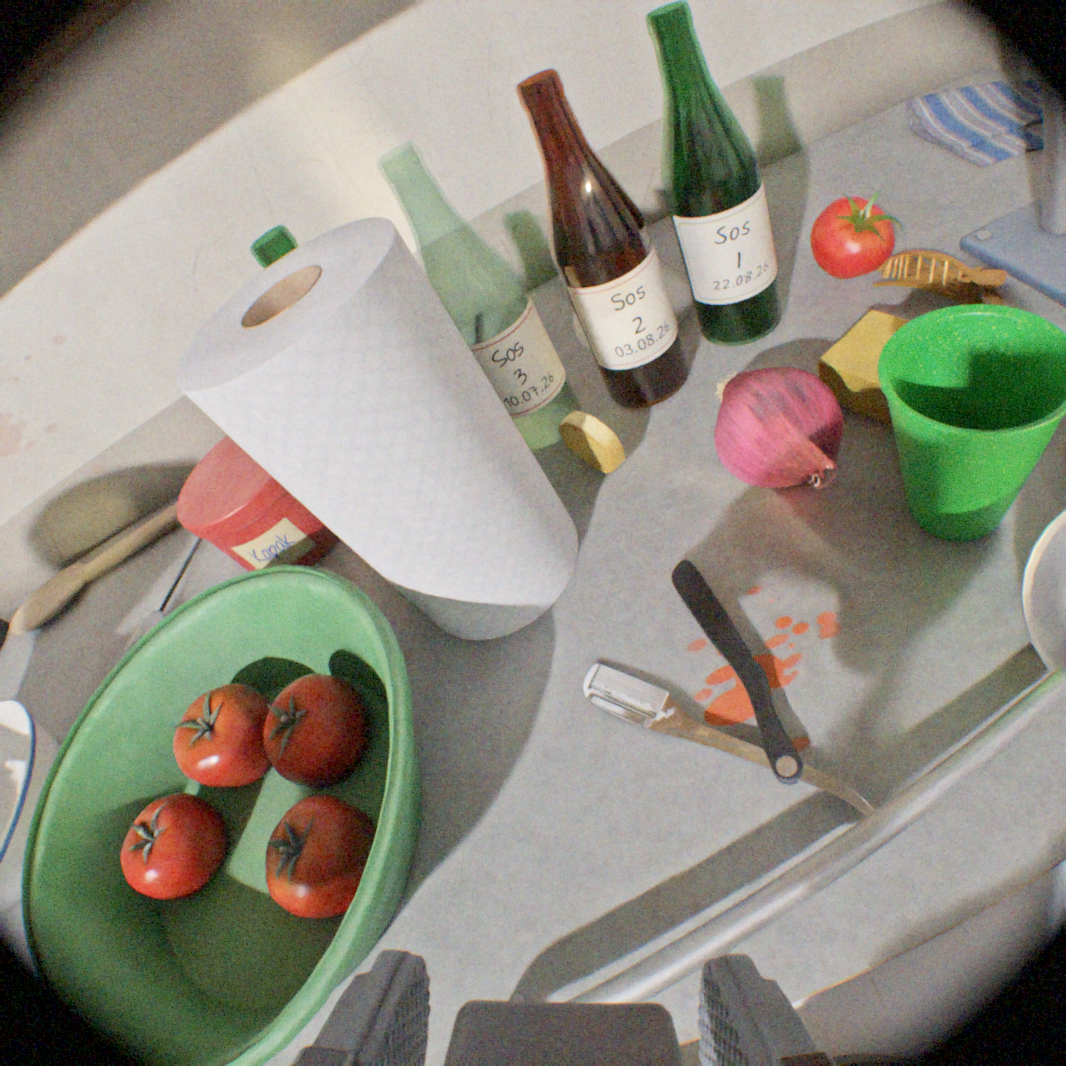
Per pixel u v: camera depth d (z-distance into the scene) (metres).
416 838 0.311
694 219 0.381
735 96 0.565
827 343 0.421
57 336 0.555
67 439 0.631
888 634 0.284
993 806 0.221
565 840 0.289
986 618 0.267
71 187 0.472
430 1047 0.250
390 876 0.264
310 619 0.390
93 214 0.493
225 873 0.348
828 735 0.269
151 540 0.660
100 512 0.707
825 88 0.576
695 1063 0.338
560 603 0.379
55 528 0.703
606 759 0.307
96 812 0.361
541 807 0.305
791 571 0.327
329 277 0.250
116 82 0.429
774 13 0.515
